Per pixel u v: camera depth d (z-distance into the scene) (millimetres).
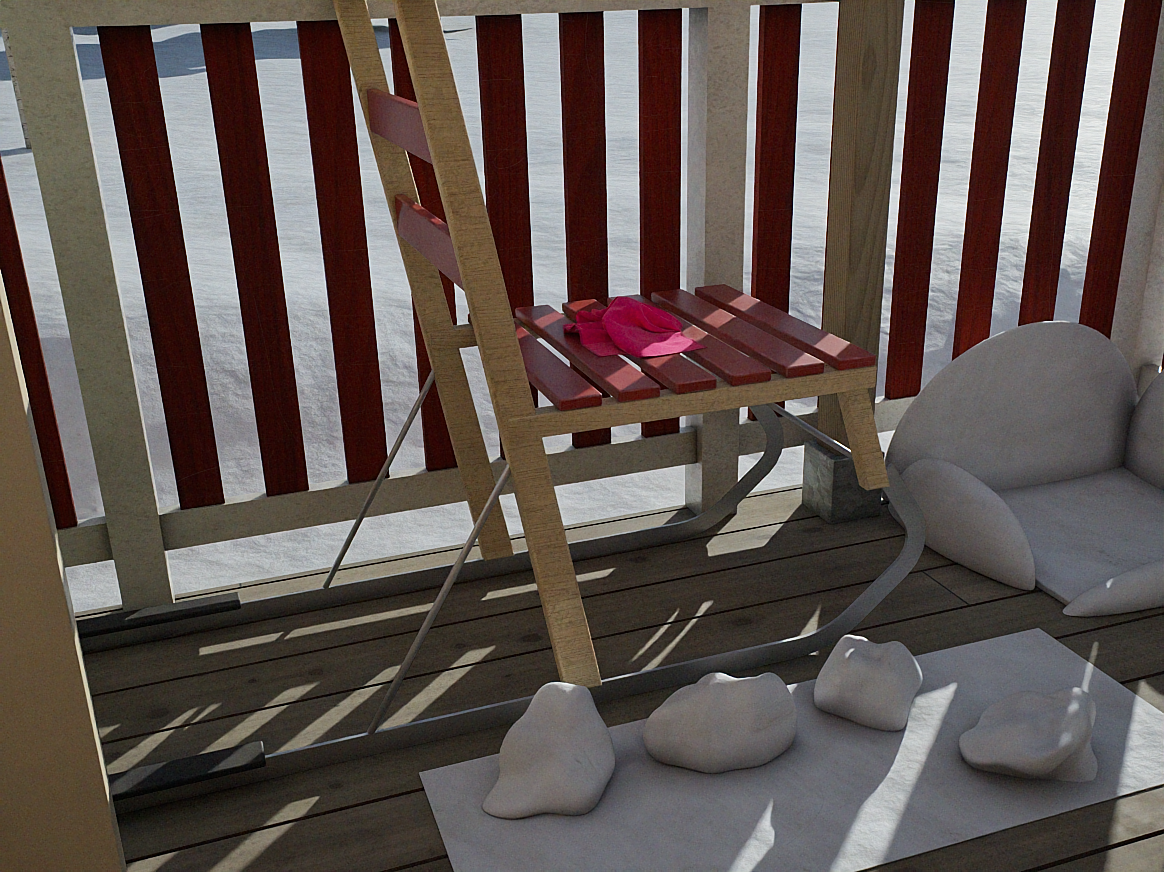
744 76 1768
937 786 1327
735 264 1870
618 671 1571
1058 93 1998
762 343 1512
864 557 1866
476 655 1620
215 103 1556
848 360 1440
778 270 1931
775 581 1798
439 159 1189
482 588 1804
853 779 1342
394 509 1837
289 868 1234
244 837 1282
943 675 1538
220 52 1538
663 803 1311
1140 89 2052
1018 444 2055
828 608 1715
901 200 1978
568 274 1817
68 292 1550
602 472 1942
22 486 952
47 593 988
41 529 969
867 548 1895
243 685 1567
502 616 1720
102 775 1063
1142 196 2150
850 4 1732
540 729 1330
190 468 1710
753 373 1400
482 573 1840
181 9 1483
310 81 1587
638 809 1302
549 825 1281
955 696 1492
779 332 1571
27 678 1007
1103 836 1248
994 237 2054
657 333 1568
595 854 1236
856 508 1989
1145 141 2127
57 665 1012
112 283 1564
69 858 1077
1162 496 2026
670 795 1323
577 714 1338
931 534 1879
